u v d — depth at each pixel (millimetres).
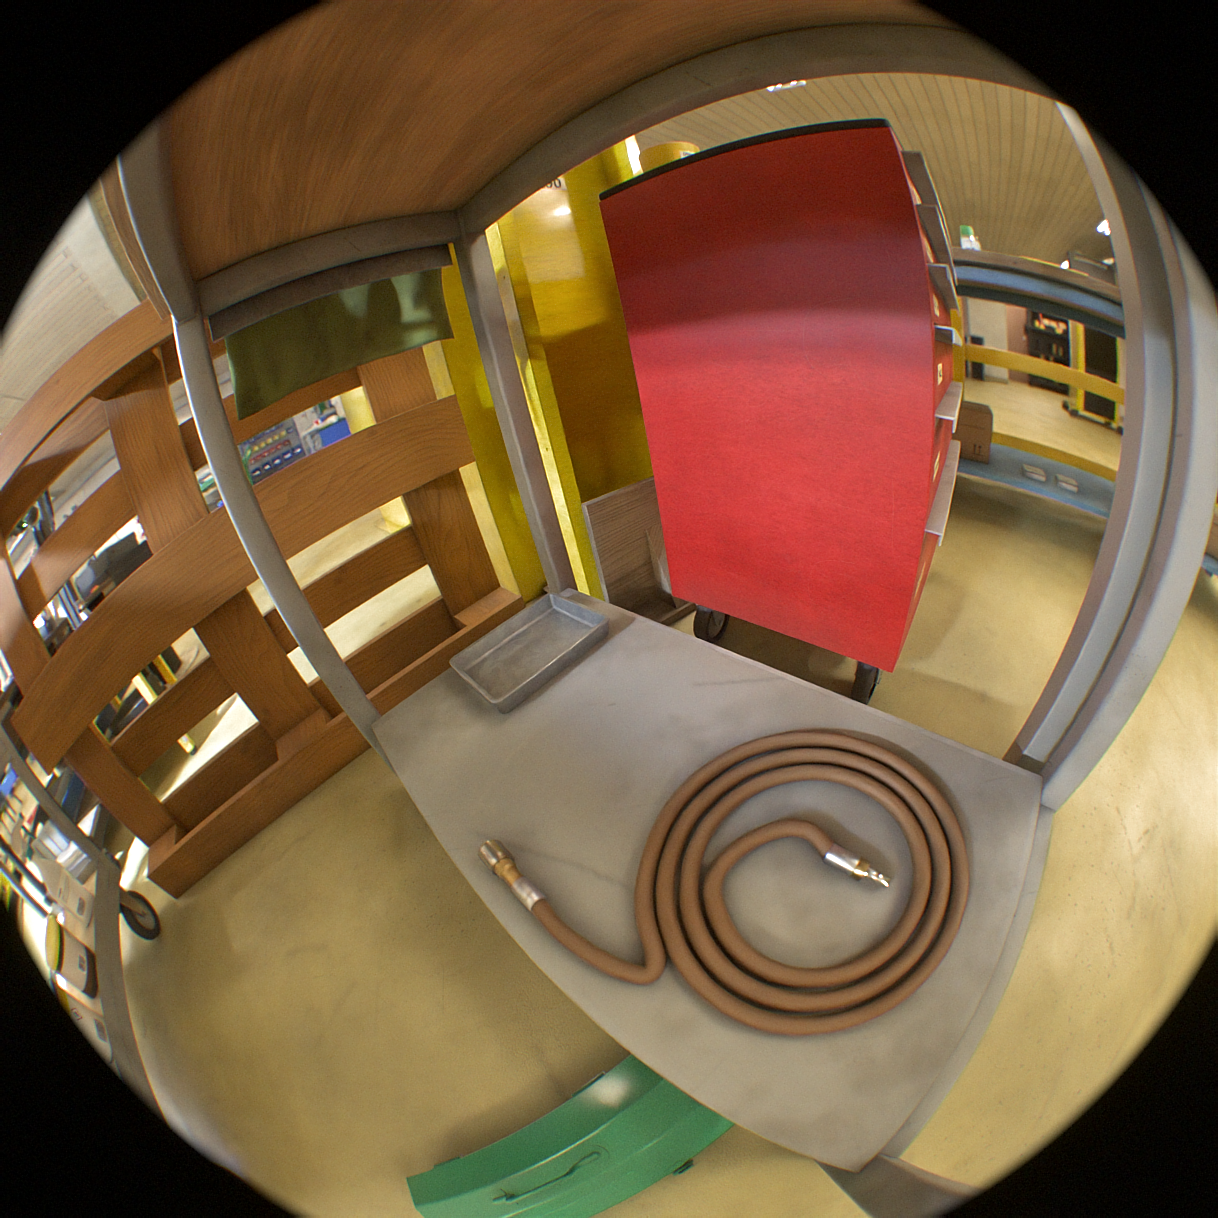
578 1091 234
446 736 501
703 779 376
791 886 282
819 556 526
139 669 381
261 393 371
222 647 573
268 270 253
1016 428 2046
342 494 616
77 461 1736
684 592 766
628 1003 228
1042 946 211
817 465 459
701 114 1502
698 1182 129
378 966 396
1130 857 198
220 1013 235
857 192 222
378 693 769
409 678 815
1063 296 417
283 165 115
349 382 639
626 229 419
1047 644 593
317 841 586
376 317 447
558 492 795
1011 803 257
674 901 287
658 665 540
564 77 138
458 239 412
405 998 358
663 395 560
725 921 260
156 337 253
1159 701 331
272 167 108
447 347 758
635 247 431
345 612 783
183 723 530
